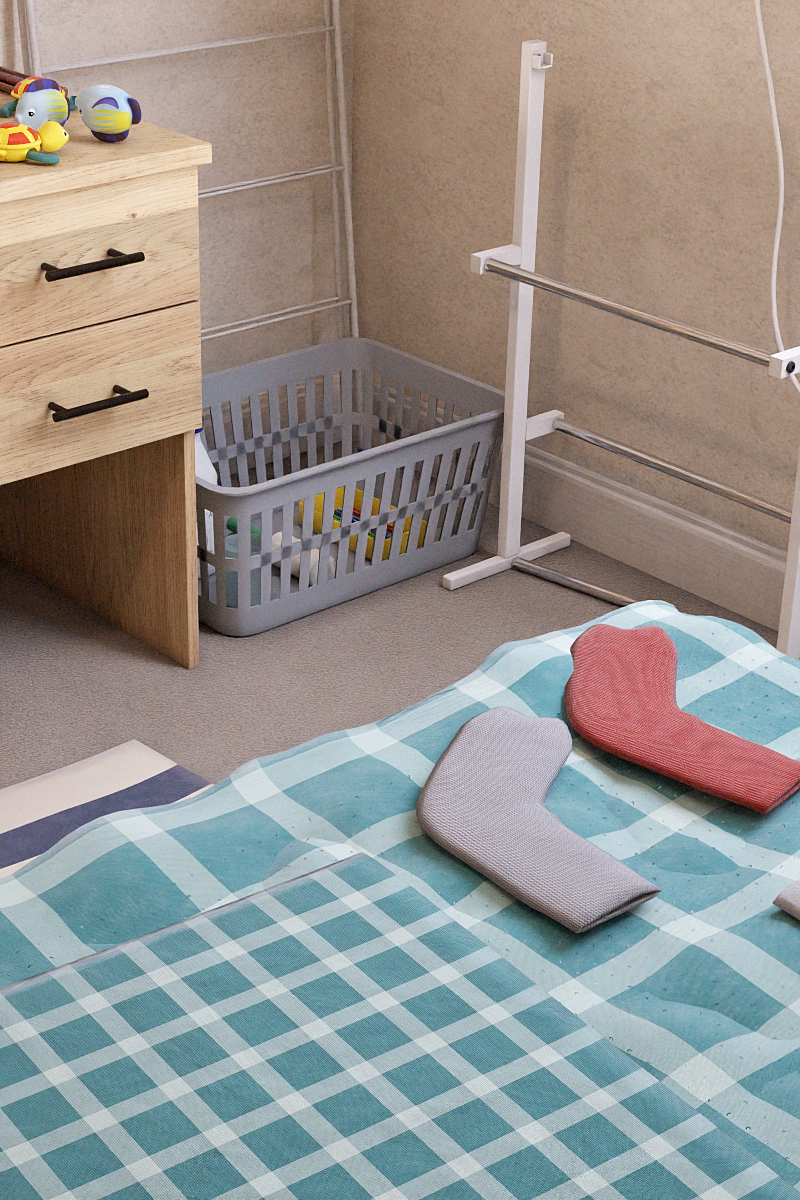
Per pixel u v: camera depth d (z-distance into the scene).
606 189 3.130
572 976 1.382
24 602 3.125
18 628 3.049
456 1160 1.198
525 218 3.024
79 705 2.850
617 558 3.310
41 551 3.167
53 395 2.605
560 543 3.332
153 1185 1.174
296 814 1.548
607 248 3.162
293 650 3.009
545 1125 1.227
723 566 3.146
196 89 3.276
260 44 3.330
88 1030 1.295
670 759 1.599
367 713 2.850
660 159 3.036
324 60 3.428
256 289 3.497
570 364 3.289
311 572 3.157
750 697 1.715
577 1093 1.253
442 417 3.537
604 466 3.295
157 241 2.632
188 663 2.945
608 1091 1.255
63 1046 1.281
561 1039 1.298
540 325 3.314
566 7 3.089
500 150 3.273
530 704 1.685
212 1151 1.200
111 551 3.016
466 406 3.304
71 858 1.467
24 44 3.009
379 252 3.554
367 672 2.955
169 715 2.832
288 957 1.368
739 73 2.888
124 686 2.901
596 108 3.100
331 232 3.566
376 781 1.582
